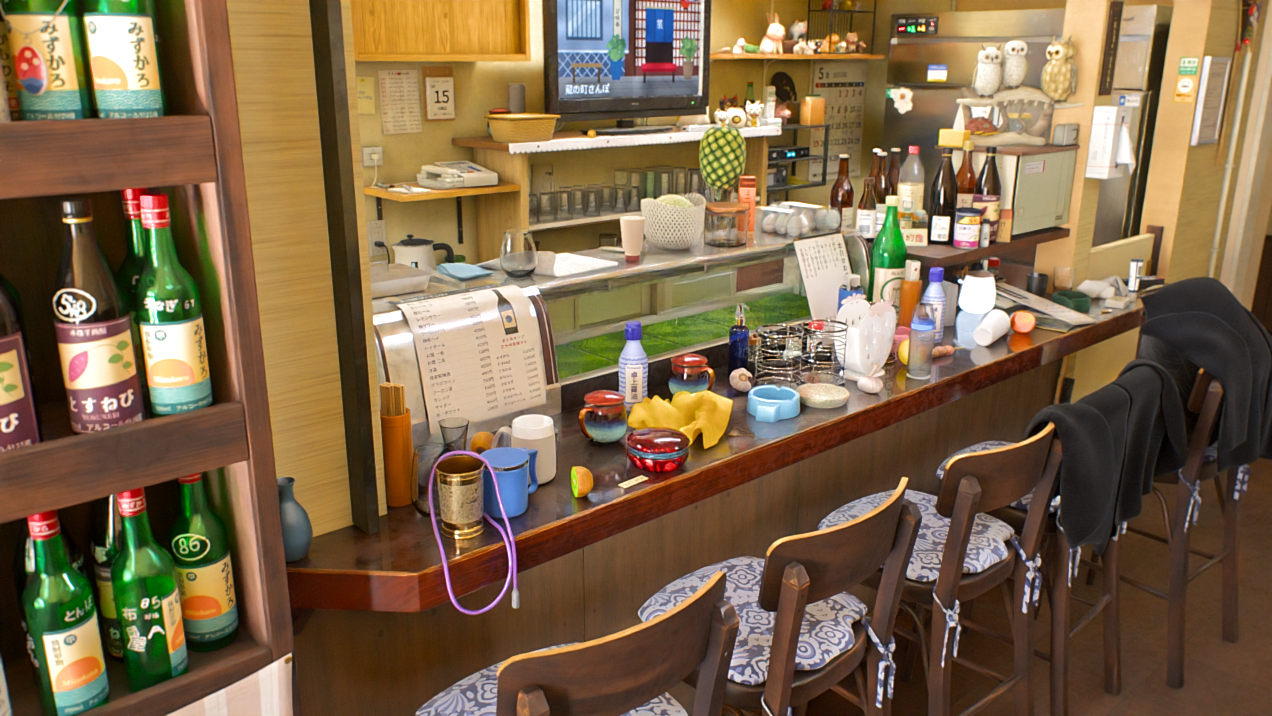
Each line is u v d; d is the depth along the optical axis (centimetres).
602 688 138.8
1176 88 377.5
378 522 167.4
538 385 218.4
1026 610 232.5
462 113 356.0
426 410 201.7
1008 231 305.8
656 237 260.5
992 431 318.9
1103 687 283.5
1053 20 410.8
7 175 104.4
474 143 344.6
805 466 254.3
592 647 134.8
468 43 317.9
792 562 166.7
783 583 166.0
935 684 215.2
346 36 151.8
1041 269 342.6
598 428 203.0
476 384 208.4
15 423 113.1
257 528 132.1
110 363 118.5
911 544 189.5
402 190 321.5
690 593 204.1
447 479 161.8
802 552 166.6
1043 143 319.9
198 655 139.8
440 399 202.8
